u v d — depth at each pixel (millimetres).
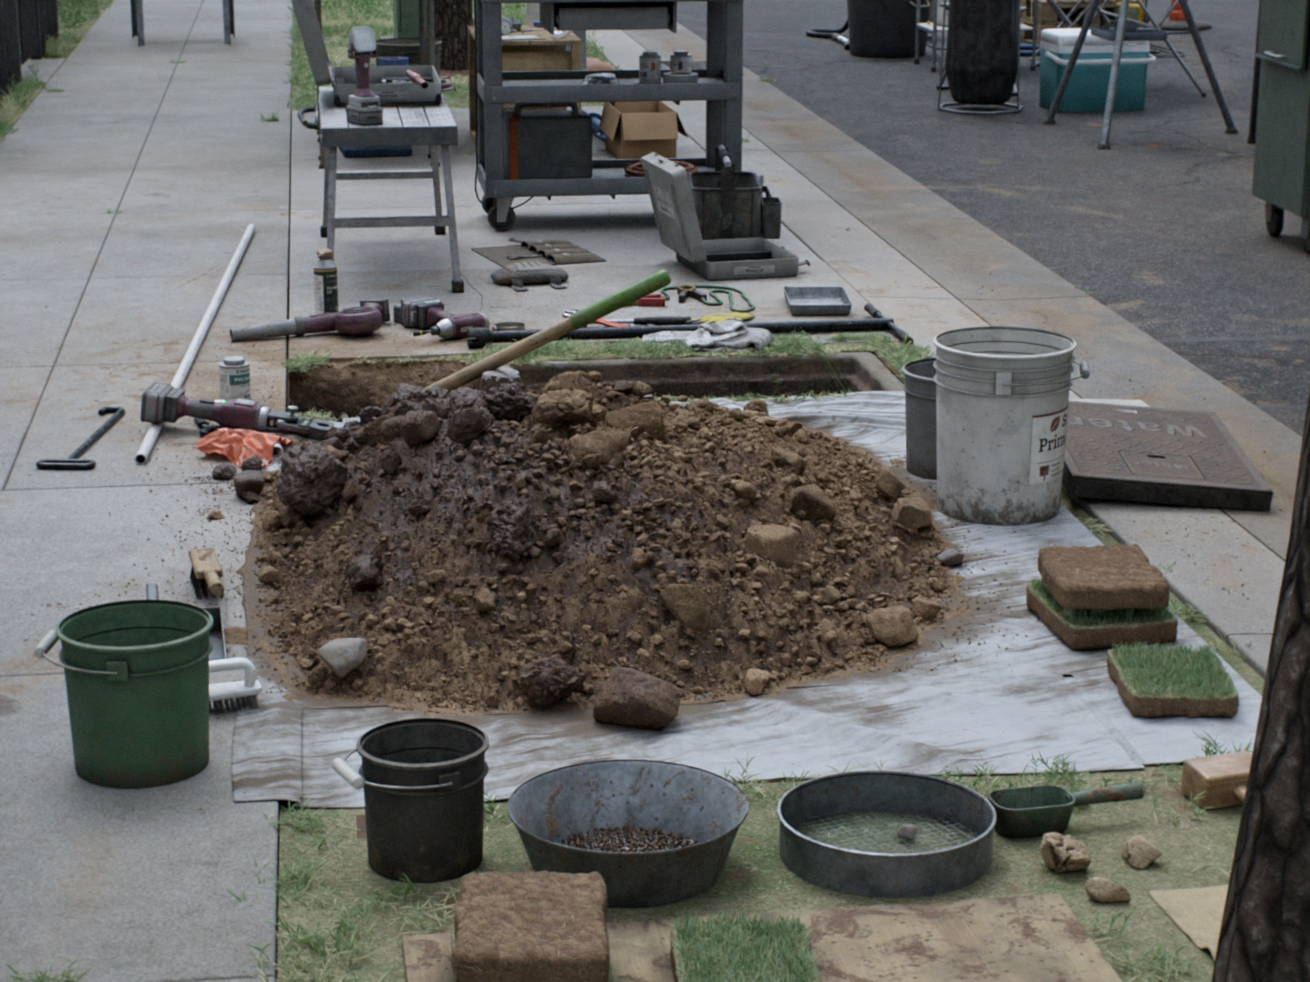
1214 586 4947
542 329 7001
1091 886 3591
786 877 3675
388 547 4825
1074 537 5288
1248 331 7262
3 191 9551
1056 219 9072
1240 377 6711
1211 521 5404
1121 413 5904
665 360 6842
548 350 6851
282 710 4270
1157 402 6459
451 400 5274
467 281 7880
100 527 5316
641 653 4451
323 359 6850
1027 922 3505
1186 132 11262
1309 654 1977
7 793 3934
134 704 3908
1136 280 7987
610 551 4629
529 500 4722
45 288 7765
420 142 7574
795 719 4260
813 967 3272
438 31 13427
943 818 3863
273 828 3805
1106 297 7729
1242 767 3930
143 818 3841
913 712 4309
